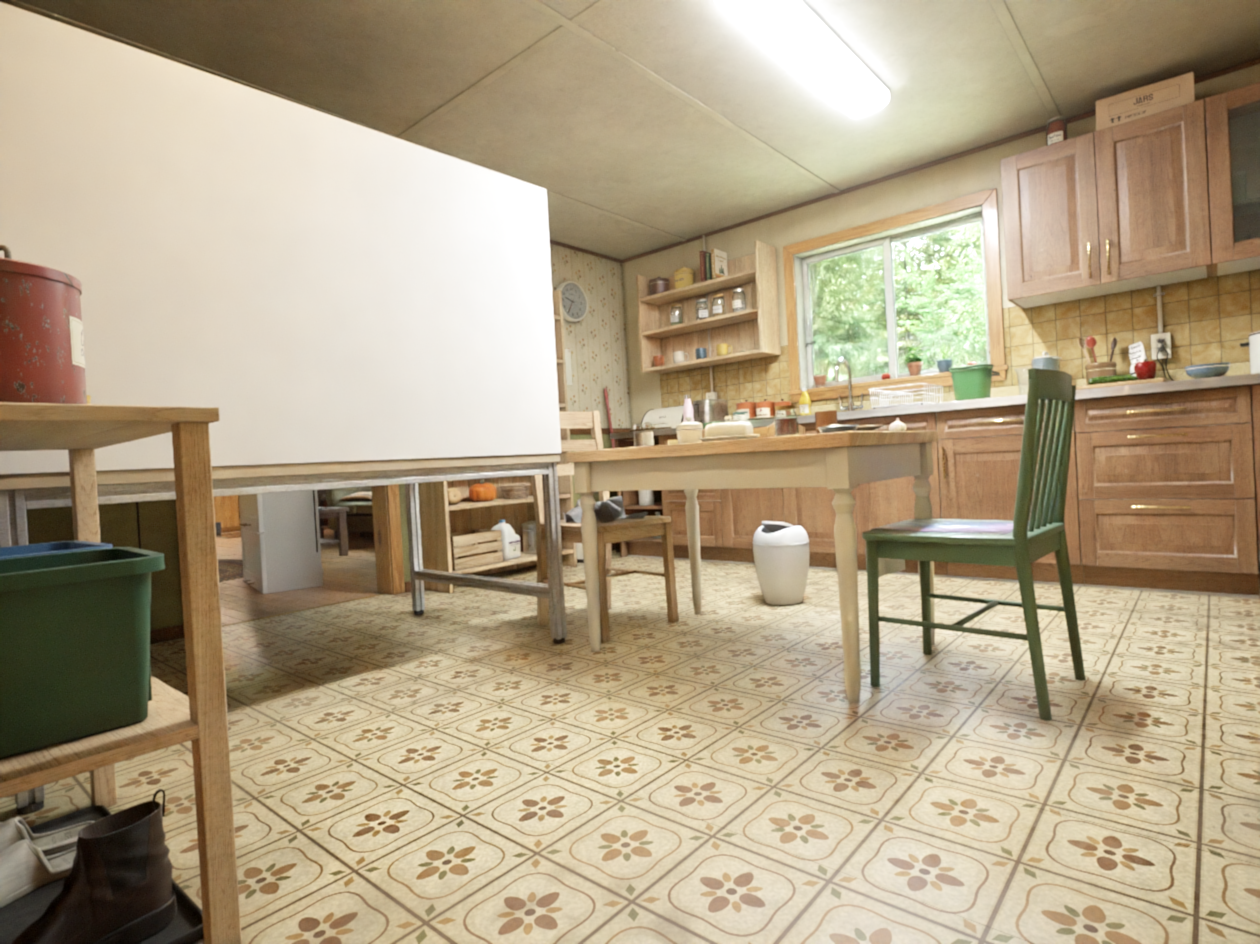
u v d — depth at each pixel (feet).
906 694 6.276
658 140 11.534
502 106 10.172
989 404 10.767
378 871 3.941
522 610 10.888
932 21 8.705
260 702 7.074
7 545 4.851
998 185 12.353
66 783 5.368
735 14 8.002
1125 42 9.413
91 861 3.298
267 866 4.055
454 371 7.616
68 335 3.214
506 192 8.251
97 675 3.205
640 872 3.791
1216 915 3.207
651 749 5.393
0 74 4.869
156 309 5.527
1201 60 9.981
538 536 9.684
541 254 8.637
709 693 6.594
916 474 7.577
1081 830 3.958
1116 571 10.064
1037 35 9.136
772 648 7.994
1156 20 8.949
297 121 6.418
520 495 14.618
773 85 10.011
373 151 6.981
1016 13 8.639
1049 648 7.408
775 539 10.083
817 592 11.005
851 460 6.068
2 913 3.711
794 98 10.413
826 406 14.636
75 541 4.644
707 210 14.942
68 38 5.163
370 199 6.939
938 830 4.040
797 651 7.818
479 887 3.737
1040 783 4.523
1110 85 10.552
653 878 3.731
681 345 17.120
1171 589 9.652
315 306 6.486
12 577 2.933
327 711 6.688
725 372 16.359
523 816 4.470
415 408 7.239
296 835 4.390
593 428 10.563
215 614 3.341
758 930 3.278
